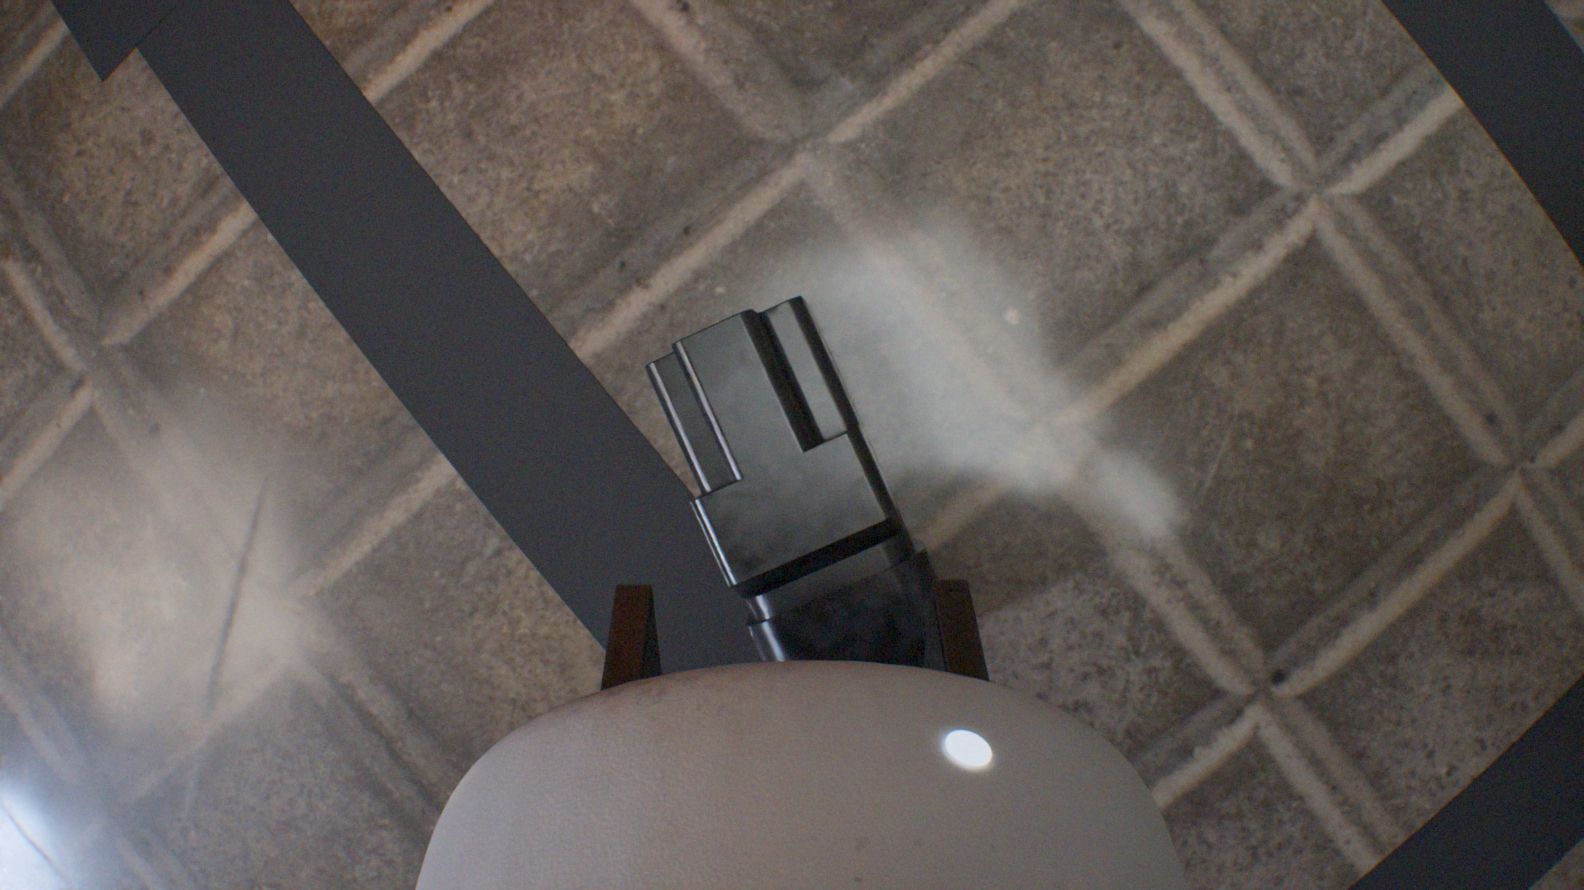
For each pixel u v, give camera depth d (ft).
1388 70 0.557
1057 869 0.274
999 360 0.579
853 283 0.583
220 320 0.609
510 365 0.597
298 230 0.603
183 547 0.616
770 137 0.583
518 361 0.596
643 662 0.399
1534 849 0.565
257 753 0.618
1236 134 0.565
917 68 0.576
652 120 0.587
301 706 0.614
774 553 0.501
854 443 0.497
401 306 0.600
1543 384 0.557
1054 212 0.574
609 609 0.598
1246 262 0.568
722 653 0.594
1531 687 0.564
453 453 0.601
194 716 0.620
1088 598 0.580
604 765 0.300
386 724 0.611
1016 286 0.577
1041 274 0.576
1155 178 0.570
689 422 0.538
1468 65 0.553
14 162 0.617
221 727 0.619
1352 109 0.560
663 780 0.290
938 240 0.579
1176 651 0.578
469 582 0.604
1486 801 0.566
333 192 0.601
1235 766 0.578
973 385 0.581
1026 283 0.577
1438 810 0.570
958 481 0.583
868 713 0.308
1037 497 0.580
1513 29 0.550
